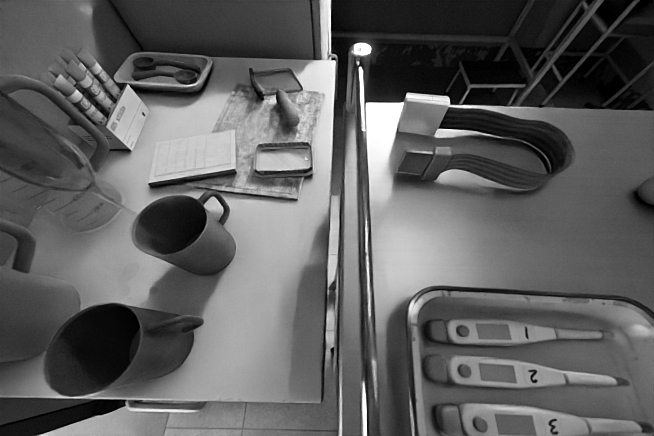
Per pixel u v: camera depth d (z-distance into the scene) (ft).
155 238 0.853
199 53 1.684
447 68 5.670
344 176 0.703
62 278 0.964
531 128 0.729
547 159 0.743
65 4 1.201
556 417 0.429
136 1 1.427
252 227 1.074
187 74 1.446
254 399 0.805
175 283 0.963
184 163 1.175
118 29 1.491
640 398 0.470
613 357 0.507
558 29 4.969
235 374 0.835
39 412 1.137
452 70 5.641
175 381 0.823
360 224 0.453
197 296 0.943
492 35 5.091
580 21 3.483
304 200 1.138
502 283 0.577
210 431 2.737
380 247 0.610
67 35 1.213
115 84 1.188
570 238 0.630
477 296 0.489
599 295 0.488
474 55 5.455
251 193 1.133
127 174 1.184
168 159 1.191
